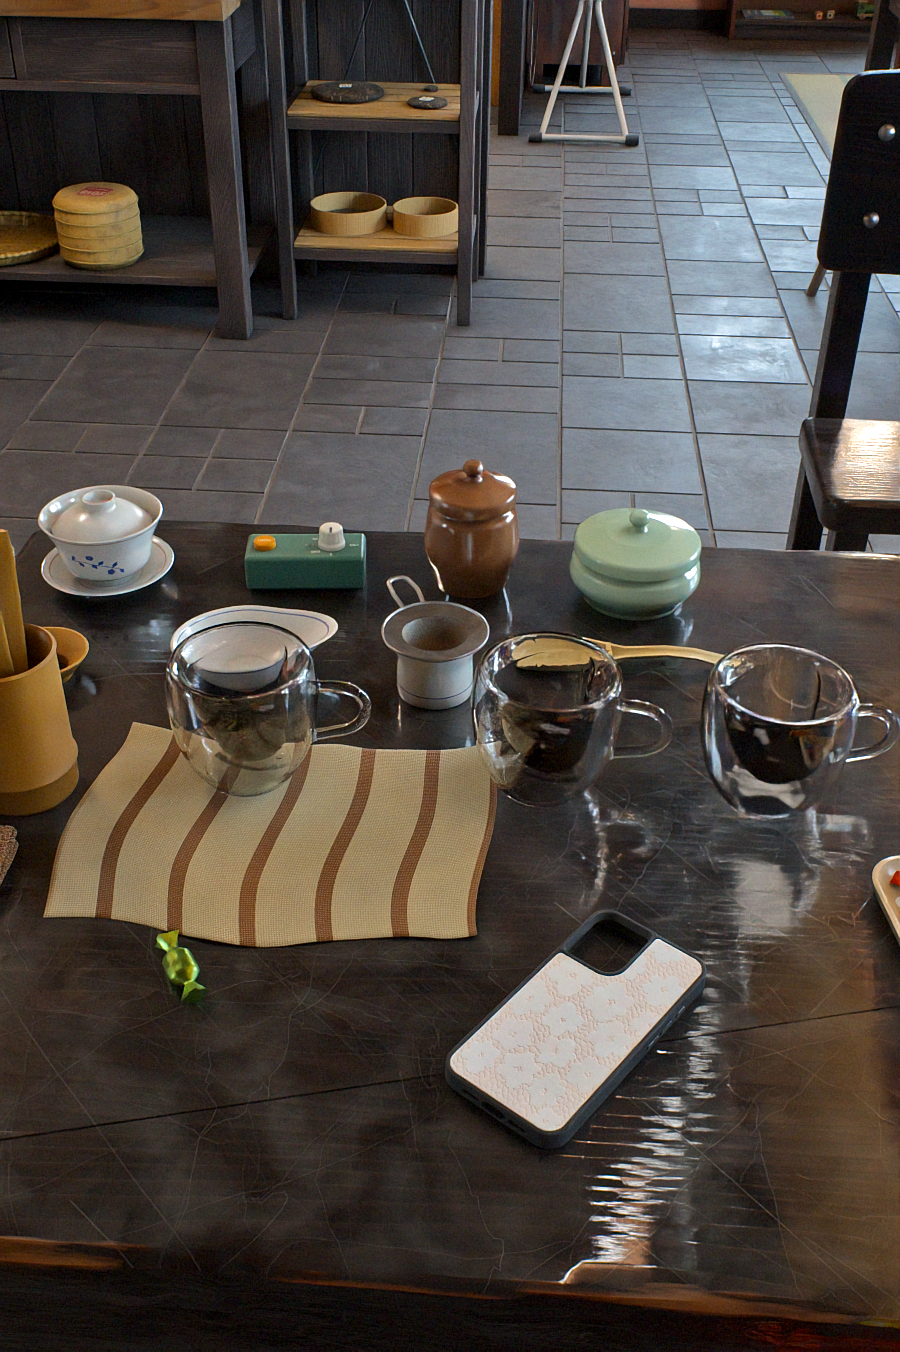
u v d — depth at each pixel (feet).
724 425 10.244
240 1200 2.137
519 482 9.451
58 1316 2.158
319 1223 2.105
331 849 2.795
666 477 9.536
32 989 2.484
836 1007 2.468
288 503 9.167
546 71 20.329
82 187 11.483
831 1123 2.264
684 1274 2.042
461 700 3.206
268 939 2.586
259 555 3.553
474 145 11.057
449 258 11.536
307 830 2.840
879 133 6.088
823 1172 2.188
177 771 2.993
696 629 3.484
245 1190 2.151
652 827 2.862
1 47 10.379
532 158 16.341
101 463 9.629
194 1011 2.446
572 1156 2.208
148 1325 2.152
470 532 3.459
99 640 3.417
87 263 11.375
